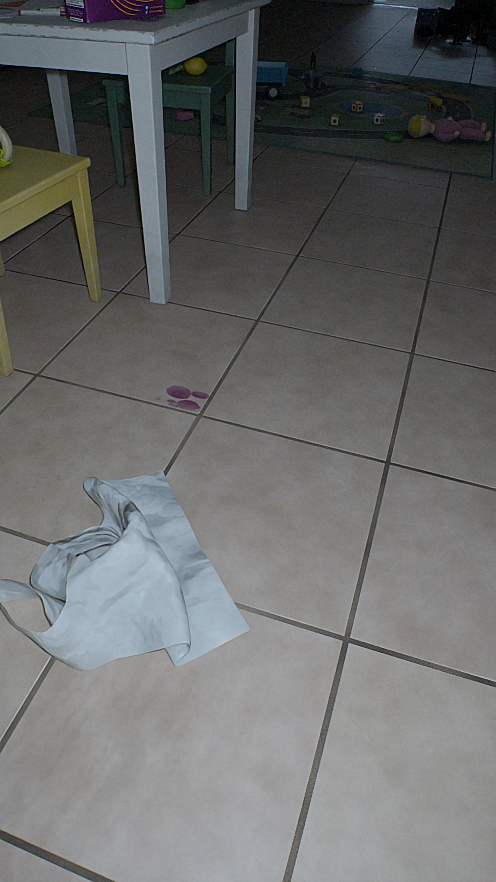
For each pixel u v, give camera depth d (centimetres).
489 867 51.1
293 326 114.7
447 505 82.6
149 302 119.6
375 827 53.5
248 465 87.1
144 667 64.3
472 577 74.0
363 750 58.5
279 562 74.9
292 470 86.6
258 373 103.4
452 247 143.0
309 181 172.2
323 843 52.4
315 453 89.4
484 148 201.4
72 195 101.3
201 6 105.7
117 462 86.7
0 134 92.2
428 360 107.9
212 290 123.8
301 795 55.4
